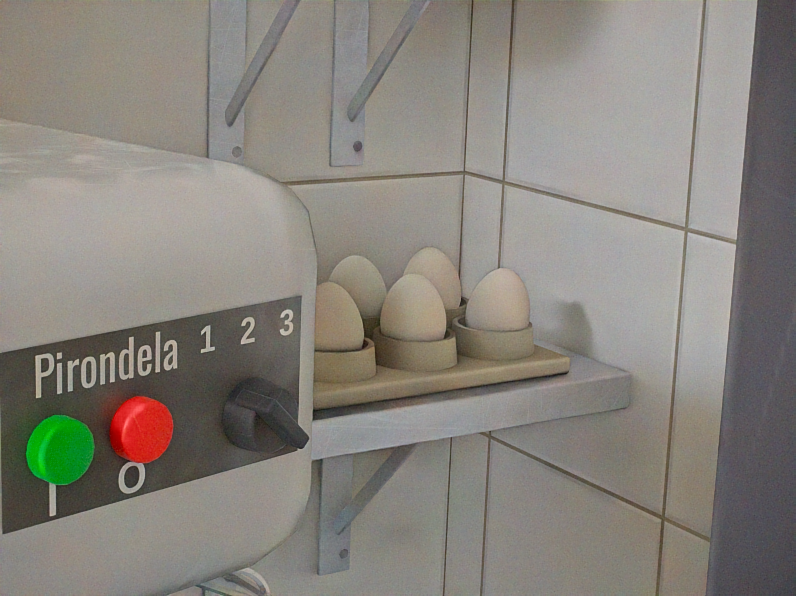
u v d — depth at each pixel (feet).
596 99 3.748
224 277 1.897
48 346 1.727
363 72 3.956
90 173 1.898
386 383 3.337
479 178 4.154
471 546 4.335
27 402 1.721
